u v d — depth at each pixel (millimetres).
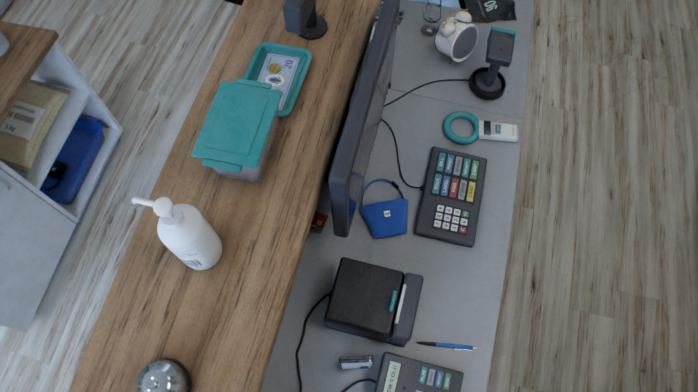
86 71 2349
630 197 2053
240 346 766
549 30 2460
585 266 1922
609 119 2226
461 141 1296
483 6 1525
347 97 970
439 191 1227
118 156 2138
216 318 784
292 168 901
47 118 1695
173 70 2342
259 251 834
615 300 1861
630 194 2060
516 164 1288
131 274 814
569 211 2026
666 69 2364
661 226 1994
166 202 648
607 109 2251
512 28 1495
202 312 788
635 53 2406
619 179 2091
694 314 1830
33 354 1763
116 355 756
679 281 1890
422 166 1285
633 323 1820
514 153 1302
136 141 2171
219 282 810
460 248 1190
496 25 1499
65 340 1789
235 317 786
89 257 1935
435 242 1196
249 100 848
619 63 2374
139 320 781
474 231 1183
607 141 2174
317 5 1077
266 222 856
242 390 737
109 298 796
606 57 2389
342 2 1080
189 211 714
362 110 872
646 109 2254
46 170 1676
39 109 1680
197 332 774
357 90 892
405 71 1417
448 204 1213
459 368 1069
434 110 1360
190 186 886
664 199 2049
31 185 1612
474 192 1226
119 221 2004
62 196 1953
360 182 1052
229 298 799
